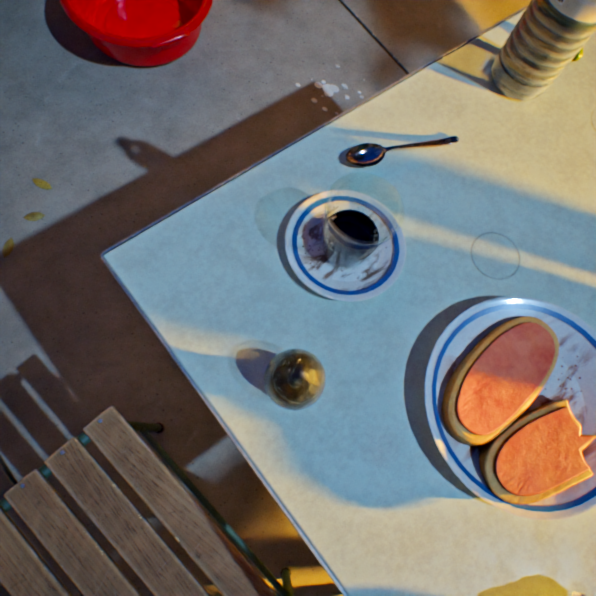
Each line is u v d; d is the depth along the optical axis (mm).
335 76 1523
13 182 1301
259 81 1485
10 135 1339
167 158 1374
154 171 1358
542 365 494
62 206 1298
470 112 608
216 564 695
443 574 451
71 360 1187
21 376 1163
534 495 457
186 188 1354
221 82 1468
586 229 578
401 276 533
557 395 509
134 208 1319
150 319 488
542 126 615
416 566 450
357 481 466
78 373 1180
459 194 572
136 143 1376
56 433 1136
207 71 1474
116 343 1211
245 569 697
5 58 1407
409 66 1568
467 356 497
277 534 1128
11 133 1341
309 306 511
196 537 702
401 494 467
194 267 509
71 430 1142
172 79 1451
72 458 715
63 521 692
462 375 481
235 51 1507
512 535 468
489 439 467
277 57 1518
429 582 447
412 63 1573
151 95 1427
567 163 603
